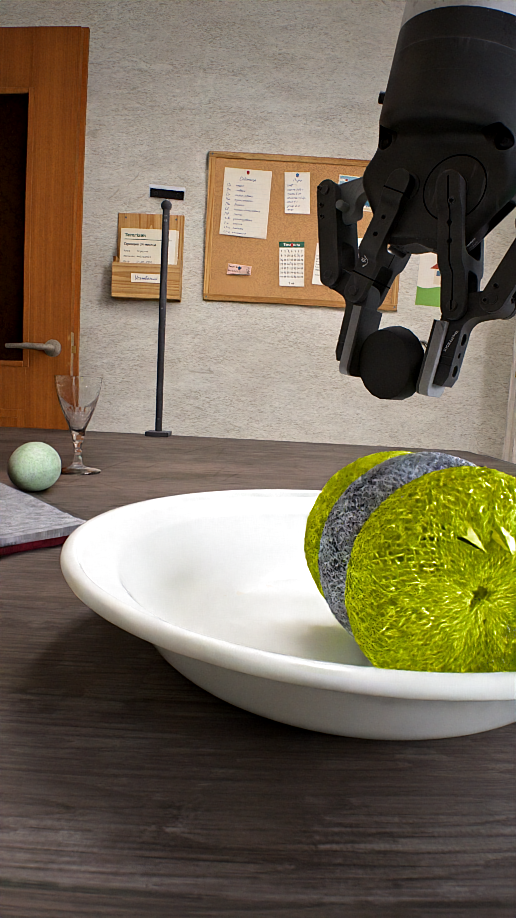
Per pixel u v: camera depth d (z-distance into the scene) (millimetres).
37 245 1668
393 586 219
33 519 485
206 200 1776
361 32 1706
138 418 1870
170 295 1755
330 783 199
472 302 272
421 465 264
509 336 1841
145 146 1751
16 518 485
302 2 1693
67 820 174
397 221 287
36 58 1593
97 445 1199
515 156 254
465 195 265
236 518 405
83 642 298
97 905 144
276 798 190
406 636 221
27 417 1740
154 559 333
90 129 1742
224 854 164
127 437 1402
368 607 224
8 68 1598
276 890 152
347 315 314
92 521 312
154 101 1732
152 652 291
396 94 261
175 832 172
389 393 301
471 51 238
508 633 228
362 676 157
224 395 1862
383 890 154
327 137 1751
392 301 1808
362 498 262
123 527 333
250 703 210
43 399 1731
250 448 1297
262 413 1871
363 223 1779
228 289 1805
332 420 1875
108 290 1813
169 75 1721
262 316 1828
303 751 216
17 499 543
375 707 187
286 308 1825
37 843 163
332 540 266
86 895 147
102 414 1868
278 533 414
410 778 203
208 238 1777
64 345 1706
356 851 168
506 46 236
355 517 261
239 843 169
